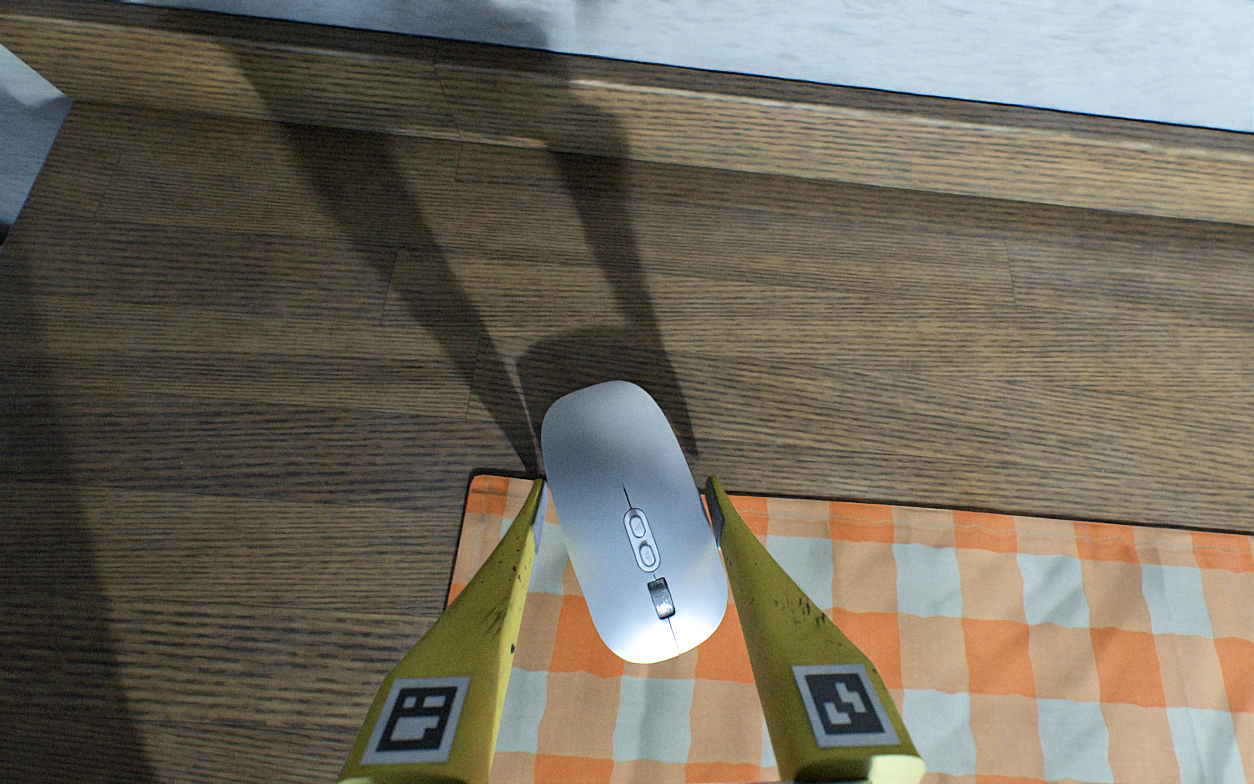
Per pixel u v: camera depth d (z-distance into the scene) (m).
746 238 0.246
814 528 0.208
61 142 0.235
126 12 0.204
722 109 0.219
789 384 0.226
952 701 0.194
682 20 0.197
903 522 0.212
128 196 0.230
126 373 0.208
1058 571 0.210
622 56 0.214
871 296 0.242
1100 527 0.217
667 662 0.191
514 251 0.236
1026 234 0.258
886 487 0.216
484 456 0.208
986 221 0.259
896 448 0.221
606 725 0.184
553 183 0.247
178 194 0.232
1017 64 0.205
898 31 0.195
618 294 0.233
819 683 0.113
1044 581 0.209
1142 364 0.241
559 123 0.233
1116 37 0.191
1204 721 0.198
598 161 0.253
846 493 0.214
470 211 0.240
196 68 0.218
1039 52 0.199
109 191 0.230
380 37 0.209
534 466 0.209
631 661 0.190
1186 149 0.223
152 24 0.203
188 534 0.193
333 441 0.206
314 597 0.190
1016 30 0.191
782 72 0.216
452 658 0.119
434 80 0.215
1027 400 0.232
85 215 0.226
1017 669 0.198
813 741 0.103
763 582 0.142
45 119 0.278
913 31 0.195
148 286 0.219
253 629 0.185
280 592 0.189
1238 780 0.193
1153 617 0.208
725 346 0.229
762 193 0.254
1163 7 0.180
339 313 0.221
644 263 0.238
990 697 0.195
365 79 0.217
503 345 0.222
